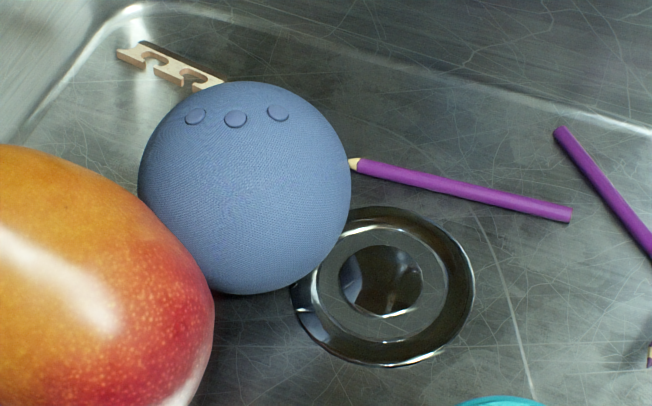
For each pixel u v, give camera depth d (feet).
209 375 1.405
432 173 1.620
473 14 1.627
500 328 1.444
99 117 1.706
